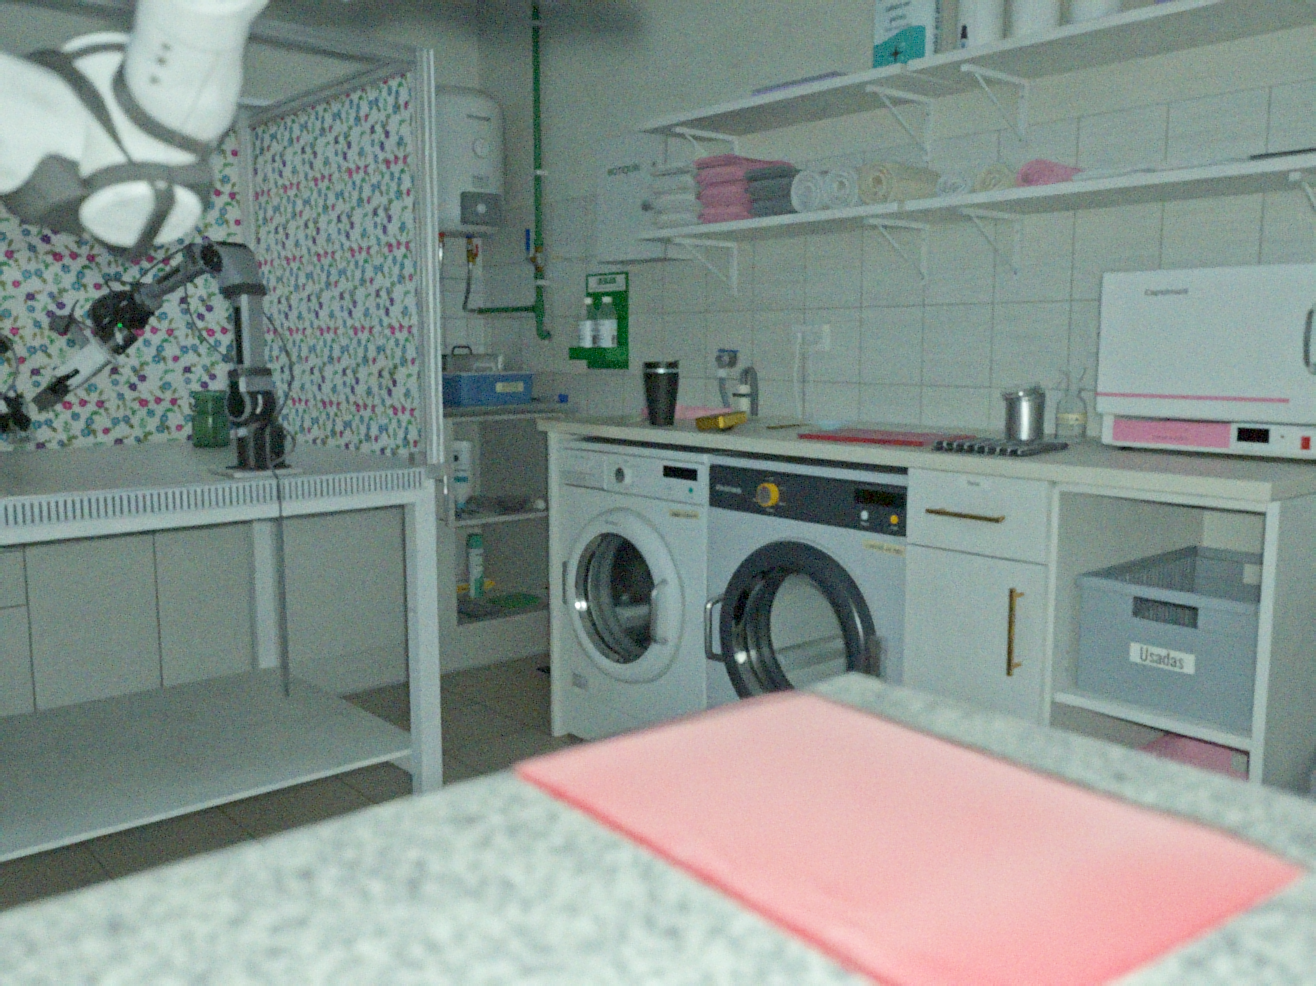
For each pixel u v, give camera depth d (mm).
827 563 2392
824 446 2345
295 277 2849
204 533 3230
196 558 3222
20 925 406
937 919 399
